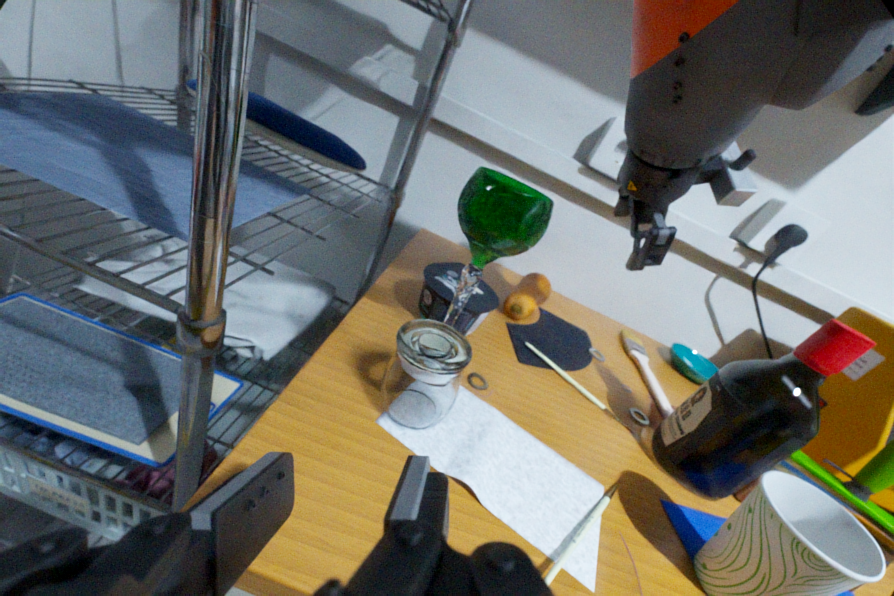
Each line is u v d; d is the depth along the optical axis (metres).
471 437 0.342
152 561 0.070
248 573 0.206
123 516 0.525
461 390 0.395
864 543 0.269
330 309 0.908
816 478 0.392
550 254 0.752
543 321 0.624
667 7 0.239
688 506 0.393
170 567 0.074
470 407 0.379
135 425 0.431
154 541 0.075
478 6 0.587
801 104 0.240
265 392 0.868
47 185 0.883
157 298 0.256
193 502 0.217
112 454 0.624
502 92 0.635
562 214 0.712
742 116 0.281
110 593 0.057
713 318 0.754
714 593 0.306
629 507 0.357
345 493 0.257
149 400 0.460
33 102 0.400
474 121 0.640
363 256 0.826
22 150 0.324
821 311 0.712
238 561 0.094
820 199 0.628
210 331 0.254
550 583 0.265
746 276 0.705
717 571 0.303
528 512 0.304
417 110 0.671
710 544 0.318
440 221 0.760
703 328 0.767
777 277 0.672
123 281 0.256
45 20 0.711
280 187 0.483
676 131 0.301
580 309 0.748
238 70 0.177
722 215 0.664
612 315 0.789
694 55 0.243
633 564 0.306
